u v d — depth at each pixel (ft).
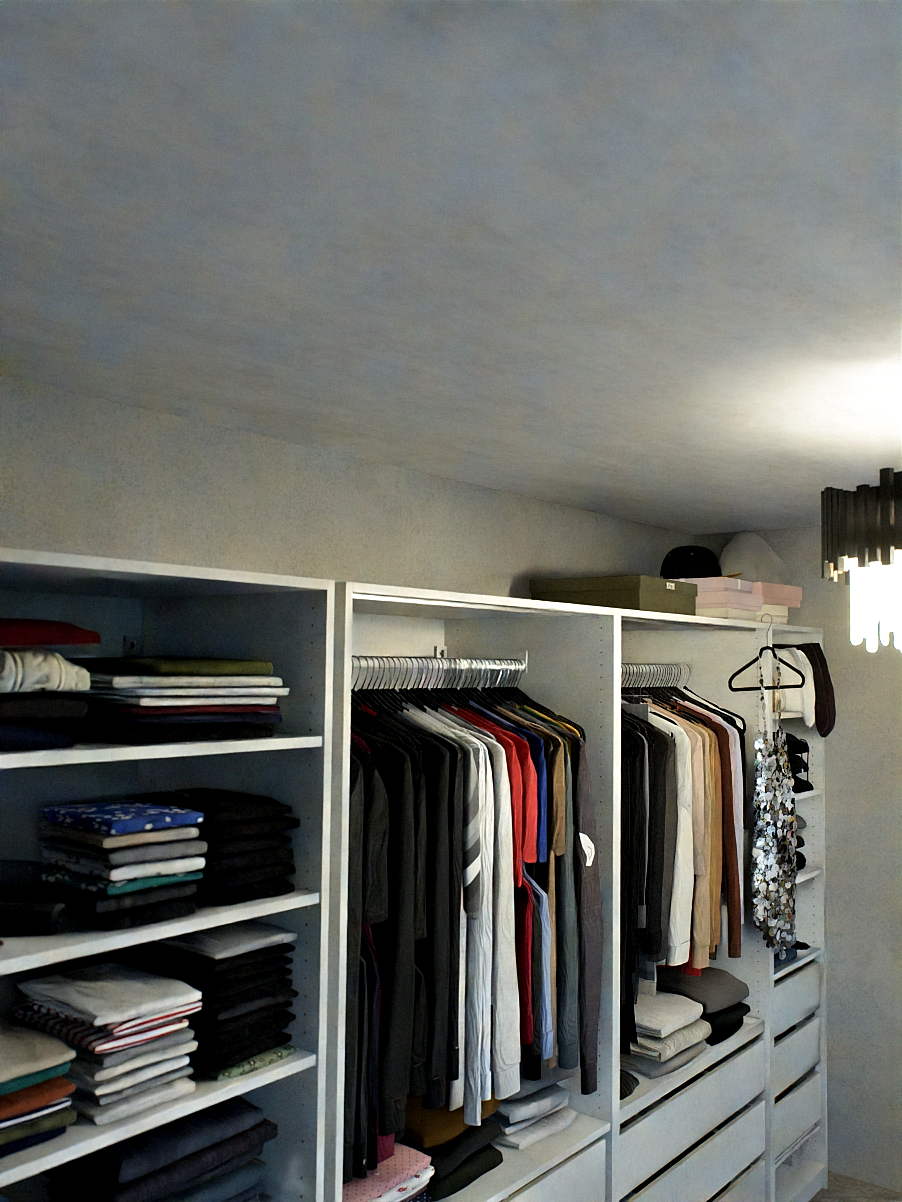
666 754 9.869
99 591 6.836
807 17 2.994
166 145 3.778
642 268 4.885
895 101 3.429
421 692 8.449
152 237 4.596
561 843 8.327
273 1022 6.108
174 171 3.977
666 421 7.897
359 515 9.405
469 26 3.055
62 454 7.172
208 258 4.826
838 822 13.130
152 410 7.742
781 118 3.543
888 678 12.850
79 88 3.409
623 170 3.926
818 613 13.419
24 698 5.106
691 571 11.526
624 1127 9.761
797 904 12.905
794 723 13.043
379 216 4.354
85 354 6.354
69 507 7.202
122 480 7.530
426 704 8.331
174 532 7.864
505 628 9.754
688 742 10.258
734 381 6.780
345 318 5.639
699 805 10.403
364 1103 6.611
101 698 5.789
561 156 3.825
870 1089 12.733
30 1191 6.468
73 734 5.893
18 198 4.224
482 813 7.618
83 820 5.530
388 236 4.555
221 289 5.224
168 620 7.373
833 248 4.628
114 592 6.916
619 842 9.025
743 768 11.178
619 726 9.076
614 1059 8.868
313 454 8.988
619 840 9.026
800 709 12.257
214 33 3.103
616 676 9.059
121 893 5.395
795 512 12.362
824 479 10.210
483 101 3.459
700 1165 10.118
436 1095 7.132
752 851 11.239
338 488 9.210
